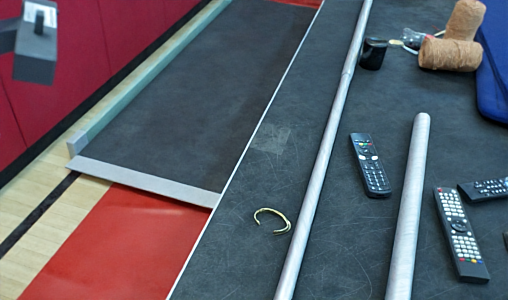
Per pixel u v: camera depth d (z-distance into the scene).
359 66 1.322
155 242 1.503
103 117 1.897
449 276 0.740
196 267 0.725
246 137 1.920
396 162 0.971
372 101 1.168
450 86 1.256
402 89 1.227
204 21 2.780
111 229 1.536
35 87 1.639
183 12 2.763
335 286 0.711
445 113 1.142
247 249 0.760
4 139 1.551
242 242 0.771
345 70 1.234
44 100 1.705
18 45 0.324
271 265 0.736
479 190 0.882
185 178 1.692
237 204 0.843
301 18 3.021
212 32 2.758
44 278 1.368
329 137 0.982
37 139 1.720
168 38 2.751
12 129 1.577
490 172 0.962
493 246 0.797
